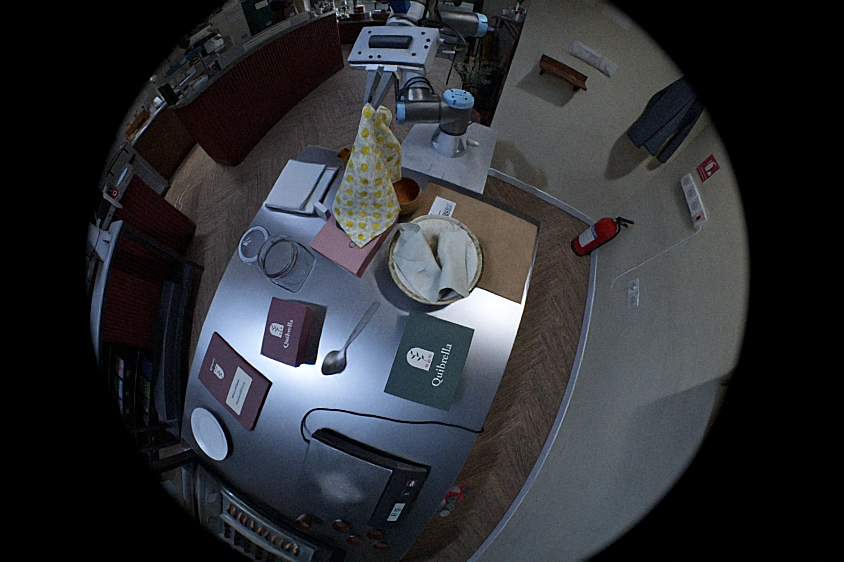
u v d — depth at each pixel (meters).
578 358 1.249
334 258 0.436
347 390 0.408
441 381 0.377
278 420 0.374
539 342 1.320
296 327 0.393
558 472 0.839
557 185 1.455
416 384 0.374
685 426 0.294
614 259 1.216
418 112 0.527
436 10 0.243
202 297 1.300
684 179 0.572
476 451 1.108
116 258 0.639
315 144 1.742
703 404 0.257
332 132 1.790
